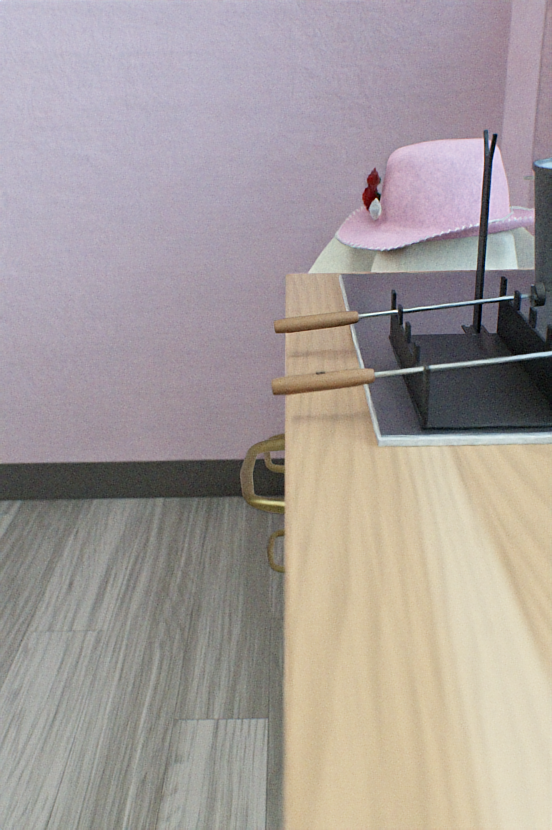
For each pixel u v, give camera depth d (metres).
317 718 0.338
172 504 2.020
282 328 0.716
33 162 1.750
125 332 1.890
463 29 1.643
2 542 1.880
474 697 0.347
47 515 1.987
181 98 1.697
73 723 1.364
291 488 0.516
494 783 0.306
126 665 1.491
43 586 1.720
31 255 1.825
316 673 0.362
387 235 1.107
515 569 0.430
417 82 1.682
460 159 1.076
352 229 1.172
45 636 1.571
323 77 1.680
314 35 1.650
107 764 1.284
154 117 1.713
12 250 1.821
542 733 0.328
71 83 1.689
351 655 0.372
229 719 1.364
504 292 0.727
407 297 0.878
